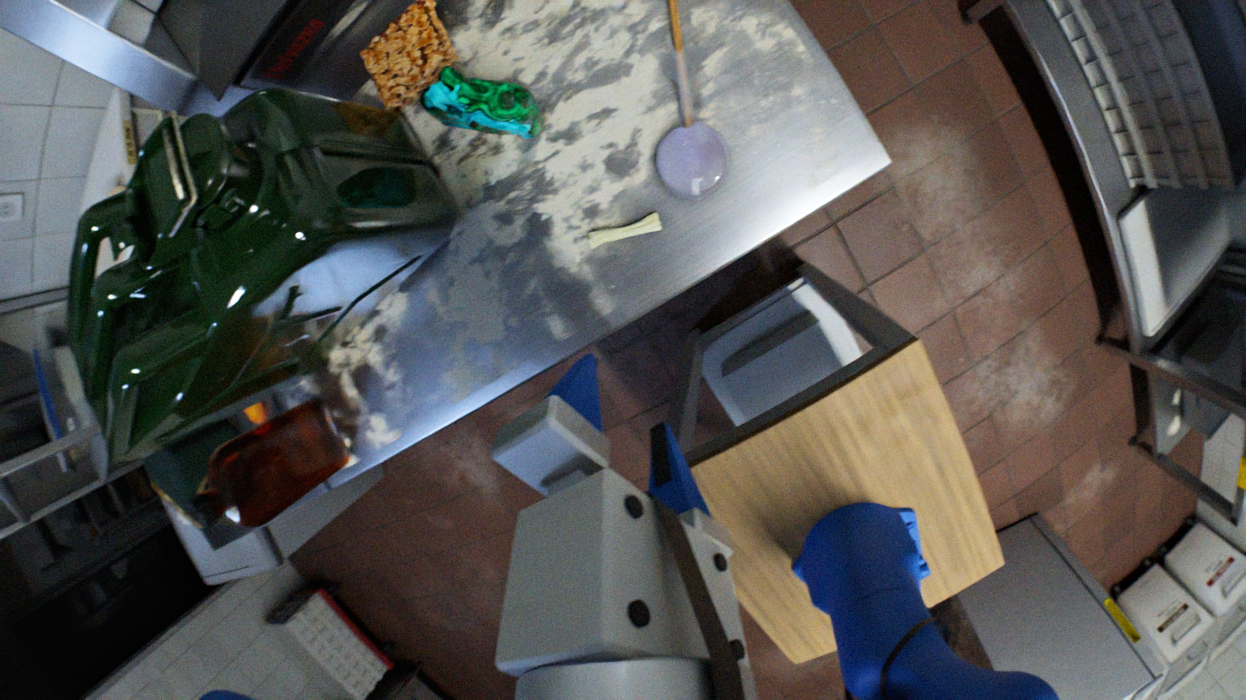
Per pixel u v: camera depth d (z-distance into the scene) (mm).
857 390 481
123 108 349
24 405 426
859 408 484
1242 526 639
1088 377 1085
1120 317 1038
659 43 335
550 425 107
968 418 1171
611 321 374
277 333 262
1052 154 1019
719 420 1280
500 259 381
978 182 1075
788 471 507
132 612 2373
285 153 206
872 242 1146
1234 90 443
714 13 325
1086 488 1128
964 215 1094
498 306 387
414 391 417
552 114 355
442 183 377
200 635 1013
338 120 258
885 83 1078
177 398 201
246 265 190
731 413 1126
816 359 961
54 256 413
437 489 1483
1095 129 798
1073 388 1098
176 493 379
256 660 1207
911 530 486
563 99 353
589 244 361
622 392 1309
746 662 93
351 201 235
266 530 899
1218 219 703
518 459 112
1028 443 1148
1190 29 458
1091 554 1152
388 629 1748
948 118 1063
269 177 197
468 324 394
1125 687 382
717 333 1100
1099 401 1085
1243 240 649
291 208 202
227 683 955
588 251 368
